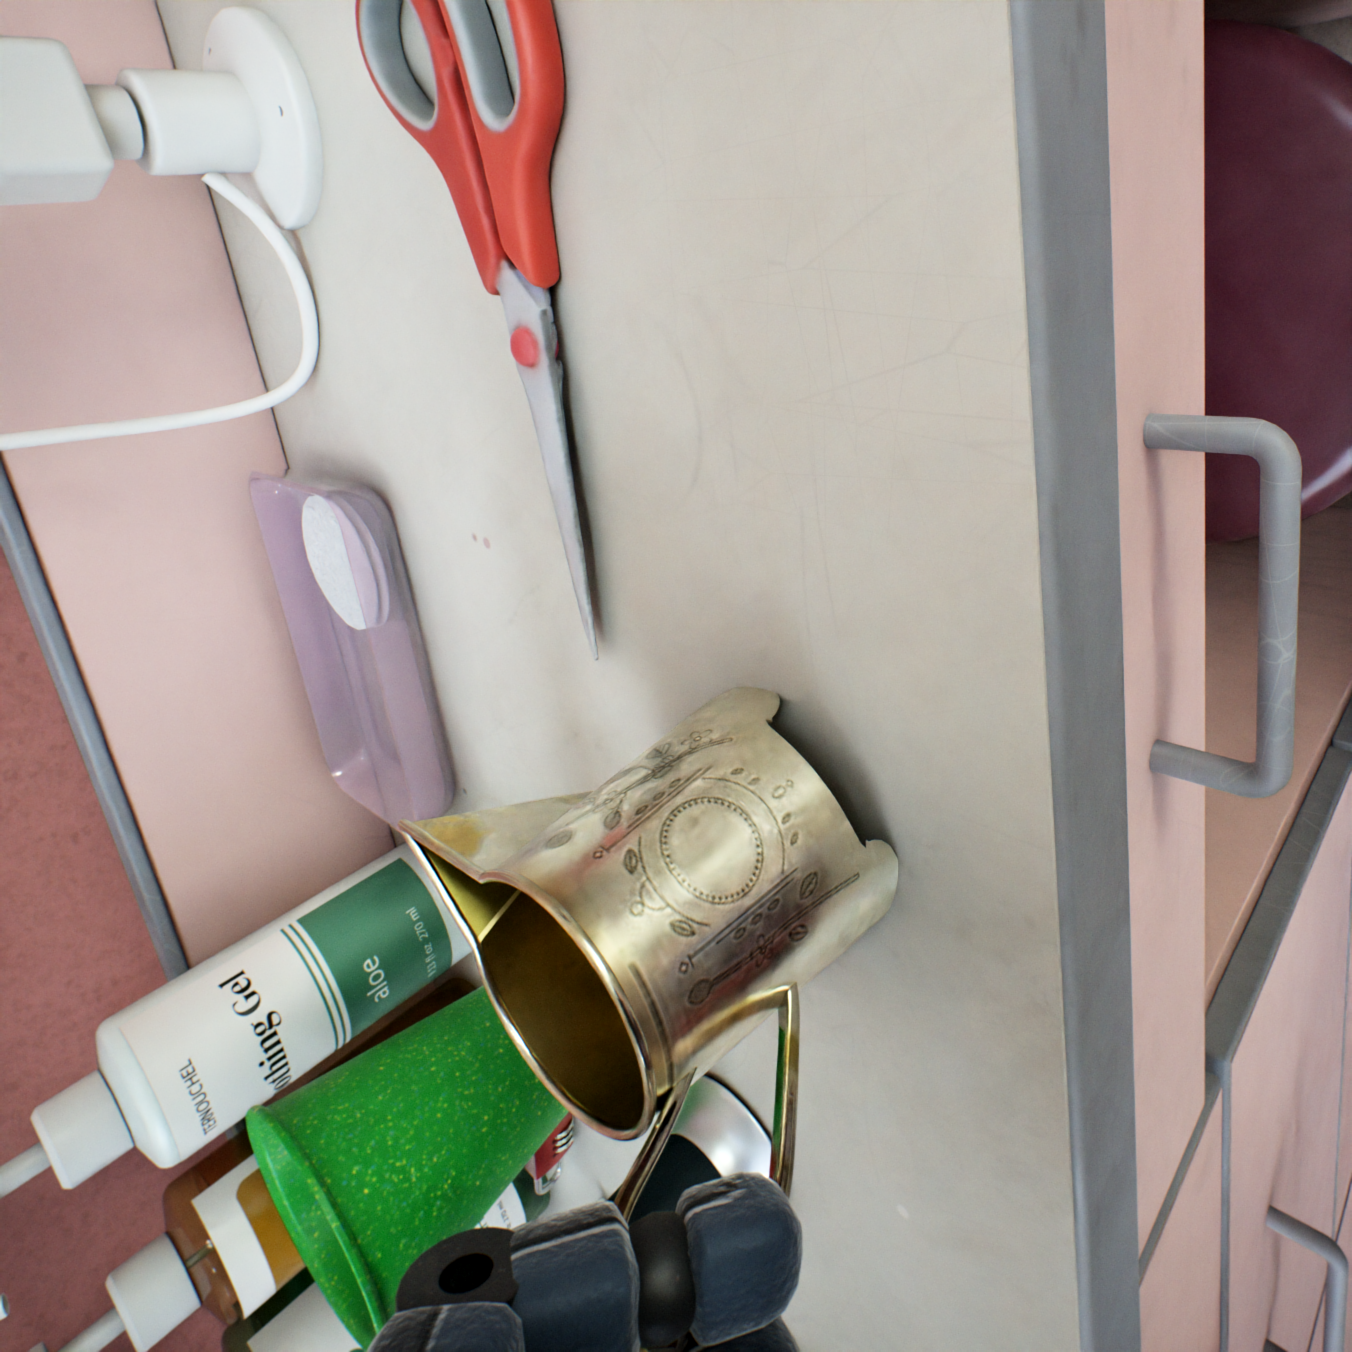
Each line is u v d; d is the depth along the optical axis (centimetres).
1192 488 28.4
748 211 20.3
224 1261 34.5
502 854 21.3
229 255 38.0
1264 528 23.6
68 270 34.0
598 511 27.0
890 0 16.8
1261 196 55.1
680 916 19.2
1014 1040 22.5
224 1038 34.0
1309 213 54.0
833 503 21.2
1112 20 21.1
